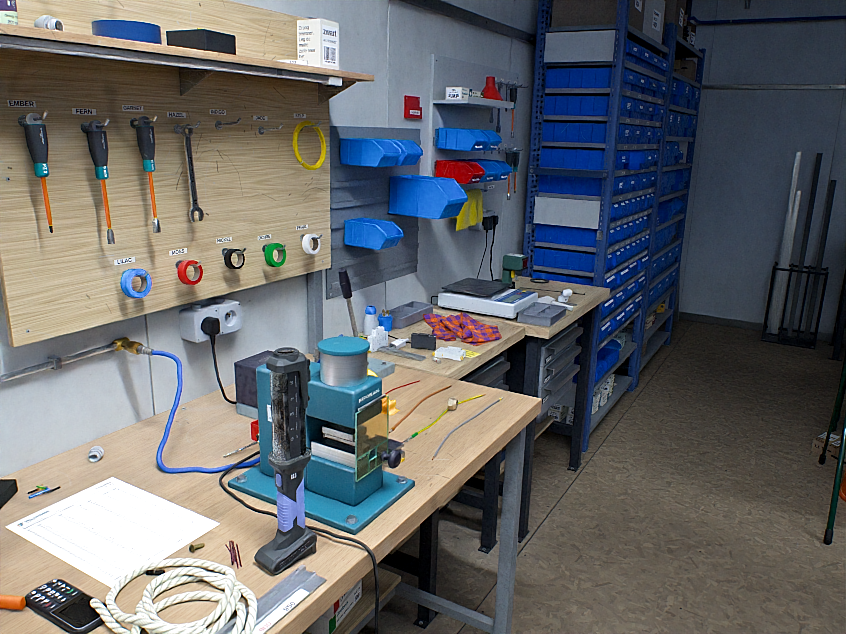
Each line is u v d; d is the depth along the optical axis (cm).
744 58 535.9
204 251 158.8
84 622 90.4
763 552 263.5
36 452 135.3
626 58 303.9
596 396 366.5
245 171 166.1
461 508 290.6
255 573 103.6
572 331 274.6
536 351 247.8
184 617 93.6
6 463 130.2
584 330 309.7
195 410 162.8
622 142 320.5
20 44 100.7
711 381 451.3
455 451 145.5
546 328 240.7
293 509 104.2
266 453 128.7
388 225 213.7
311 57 166.3
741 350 520.0
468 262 295.8
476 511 288.6
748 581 245.8
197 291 158.8
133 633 87.0
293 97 176.7
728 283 579.3
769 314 568.1
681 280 598.7
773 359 500.3
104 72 129.7
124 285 137.0
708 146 563.7
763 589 241.4
